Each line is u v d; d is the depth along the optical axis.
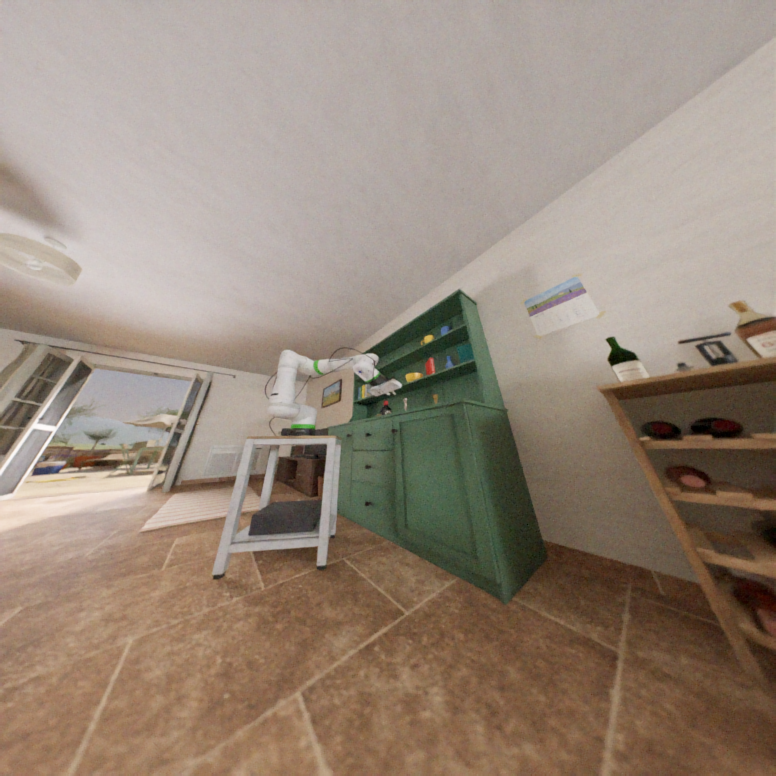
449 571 0.779
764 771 0.298
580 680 0.416
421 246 1.494
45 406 2.163
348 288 1.876
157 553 0.960
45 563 0.889
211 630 0.545
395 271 1.703
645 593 0.654
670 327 0.769
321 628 0.546
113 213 1.255
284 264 1.621
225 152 1.005
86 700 0.396
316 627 0.549
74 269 1.425
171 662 0.465
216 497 2.051
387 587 0.701
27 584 0.749
